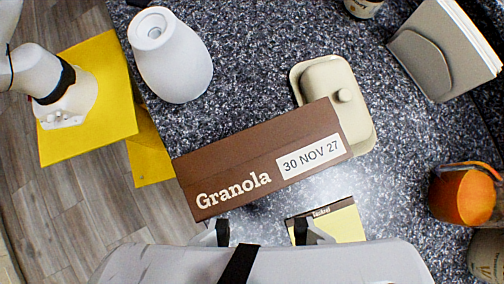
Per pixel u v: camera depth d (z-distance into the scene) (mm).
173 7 496
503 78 361
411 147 443
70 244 1280
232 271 125
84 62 654
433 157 439
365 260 135
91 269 1257
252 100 460
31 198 1325
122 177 1345
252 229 424
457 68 356
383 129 449
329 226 415
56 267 1254
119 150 1369
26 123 1407
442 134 446
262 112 456
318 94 400
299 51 475
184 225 1301
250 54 475
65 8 1550
